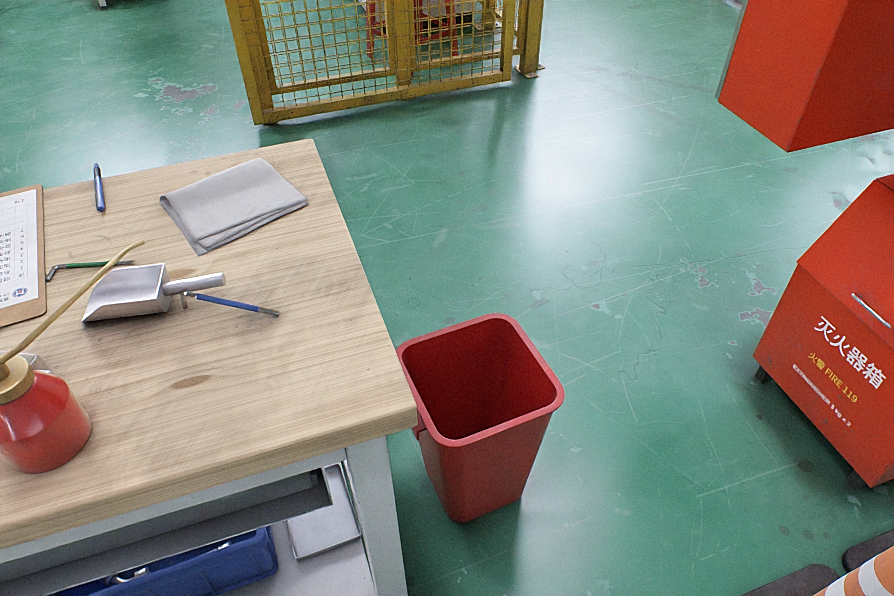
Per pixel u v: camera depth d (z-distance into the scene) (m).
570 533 1.448
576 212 2.302
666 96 2.923
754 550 1.415
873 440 1.415
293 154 1.072
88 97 2.960
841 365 1.452
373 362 0.749
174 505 0.708
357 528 1.253
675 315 1.933
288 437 0.677
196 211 0.949
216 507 0.831
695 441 1.618
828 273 1.436
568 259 2.120
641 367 1.791
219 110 2.857
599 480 1.542
